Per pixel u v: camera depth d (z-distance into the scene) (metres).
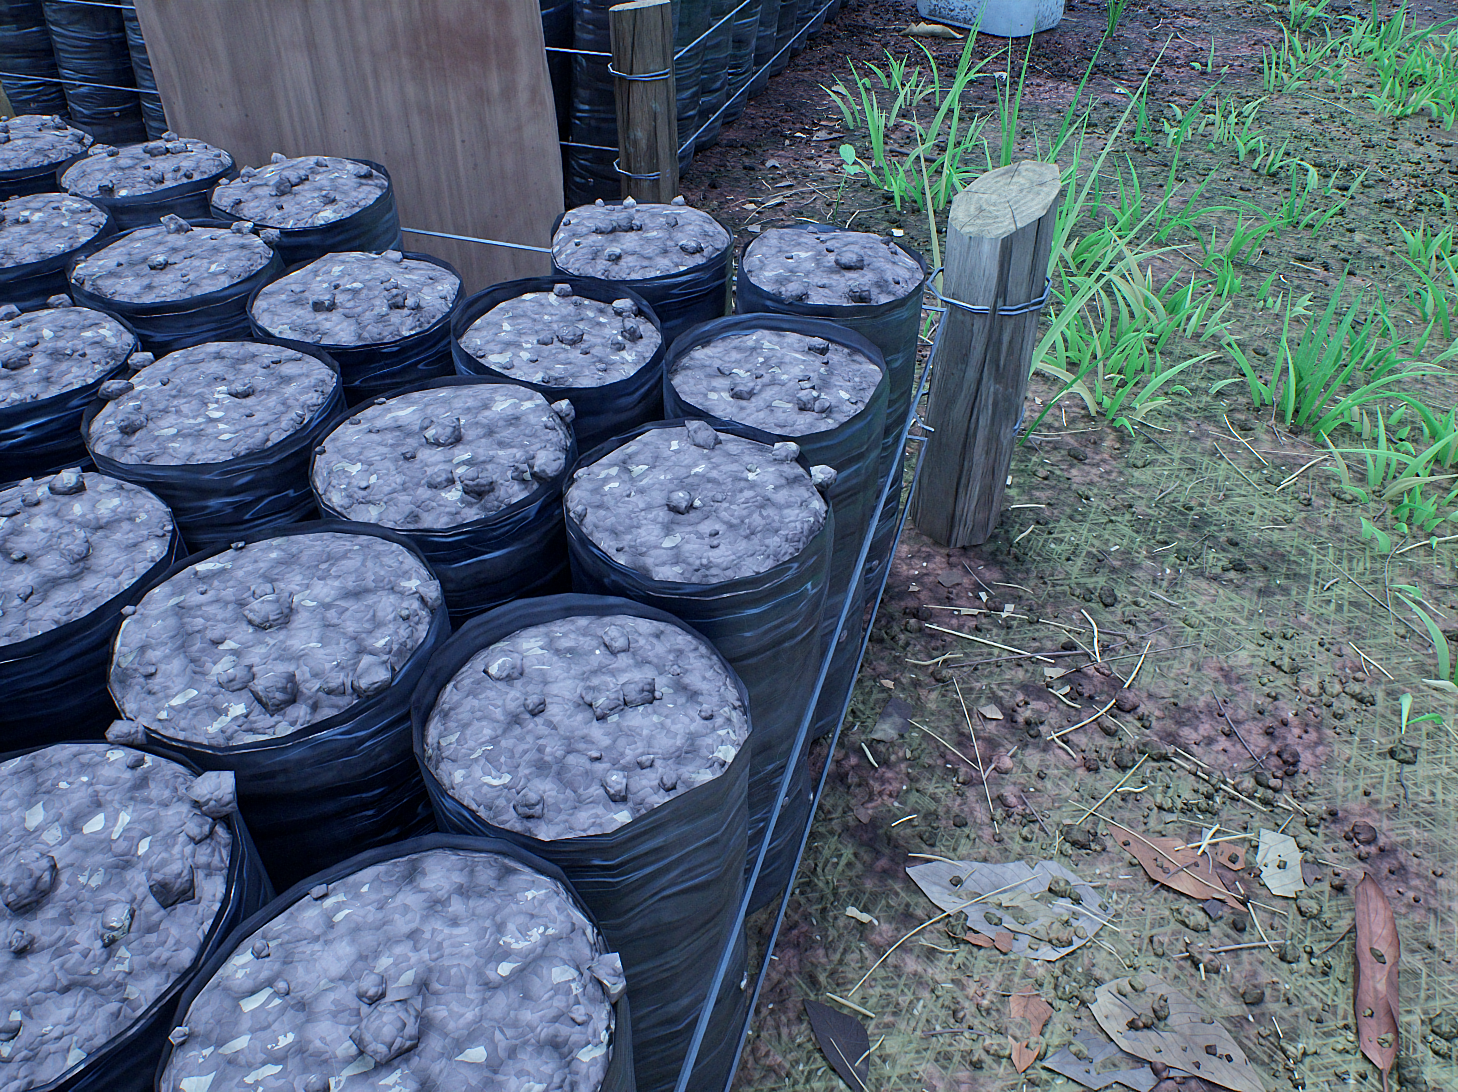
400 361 0.428
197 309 0.442
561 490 0.353
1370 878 0.429
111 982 0.212
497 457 0.347
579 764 0.264
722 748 0.268
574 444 0.365
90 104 1.047
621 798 0.257
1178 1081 0.380
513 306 0.448
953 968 0.412
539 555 0.355
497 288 0.452
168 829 0.236
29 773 0.246
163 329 0.442
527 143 0.679
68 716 0.304
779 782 0.381
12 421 0.375
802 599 0.330
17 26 1.028
